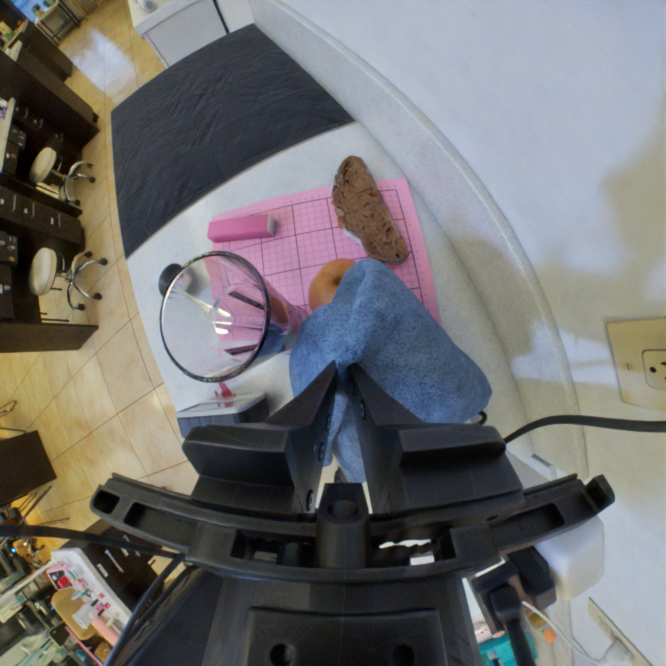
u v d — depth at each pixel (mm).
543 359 205
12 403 1471
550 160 107
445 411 138
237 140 301
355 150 291
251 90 299
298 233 294
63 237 1076
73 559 532
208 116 305
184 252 309
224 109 303
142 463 1298
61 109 919
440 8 82
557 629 184
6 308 626
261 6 228
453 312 287
